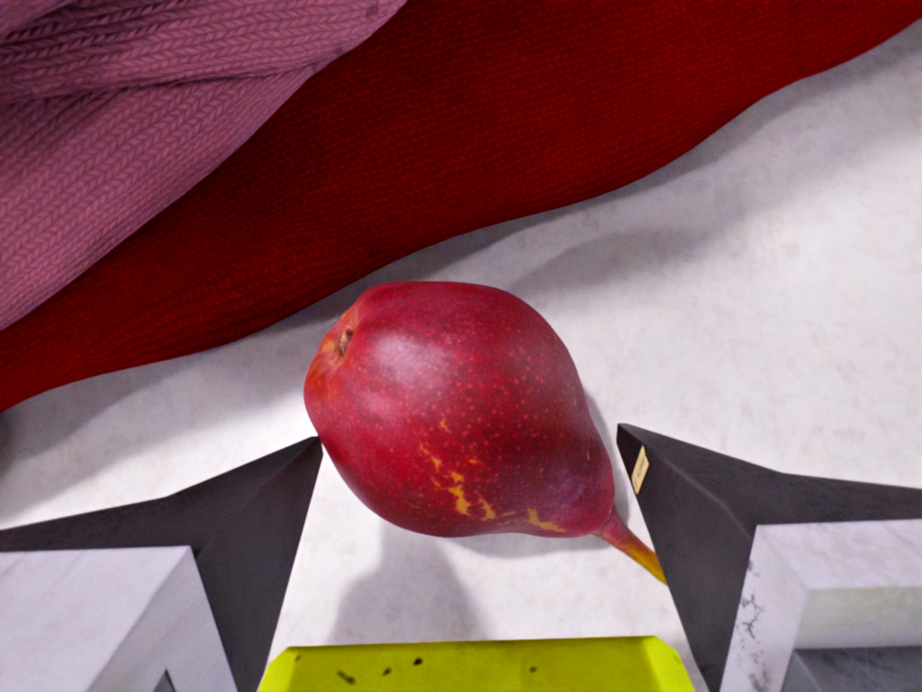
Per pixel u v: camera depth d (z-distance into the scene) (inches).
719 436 6.29
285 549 4.10
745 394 6.38
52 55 3.79
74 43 3.78
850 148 6.99
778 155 7.03
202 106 4.22
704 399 6.39
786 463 6.17
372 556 6.24
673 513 3.76
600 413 6.44
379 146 5.15
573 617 5.96
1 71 3.78
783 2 5.59
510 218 6.15
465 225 6.03
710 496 3.16
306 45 4.02
